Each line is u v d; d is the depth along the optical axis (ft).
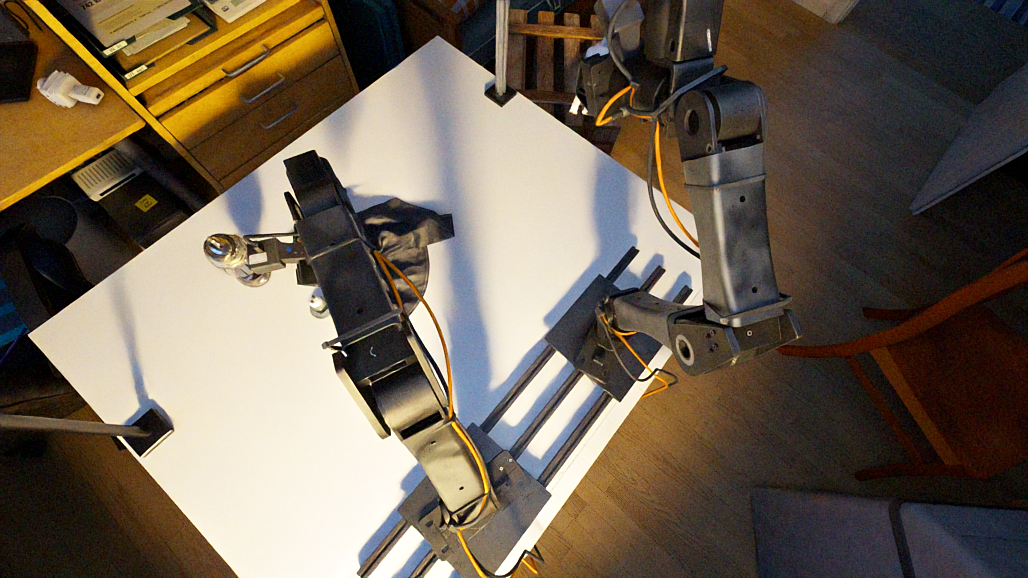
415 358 1.478
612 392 2.777
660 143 6.980
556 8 5.798
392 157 3.417
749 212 1.400
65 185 5.565
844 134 7.265
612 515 5.019
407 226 3.158
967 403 4.278
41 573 4.528
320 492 2.557
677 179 6.749
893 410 5.652
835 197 6.799
